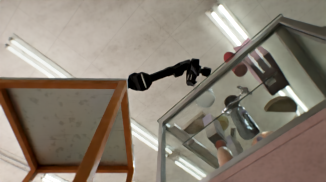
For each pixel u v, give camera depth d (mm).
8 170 3246
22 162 3126
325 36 457
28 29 2188
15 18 2131
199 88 761
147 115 2773
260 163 378
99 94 736
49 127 805
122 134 830
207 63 2418
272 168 355
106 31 2213
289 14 2162
